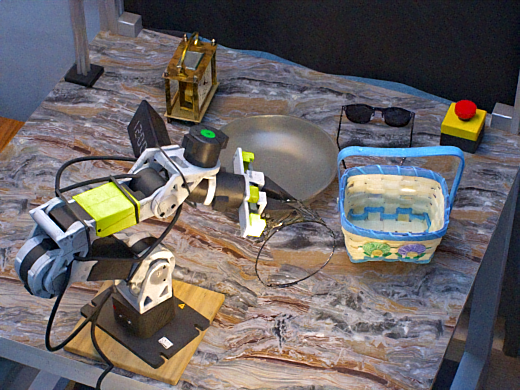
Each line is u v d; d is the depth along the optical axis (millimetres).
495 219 2473
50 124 2670
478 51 2604
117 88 2748
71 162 2166
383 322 2298
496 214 2482
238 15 2779
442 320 2301
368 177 2406
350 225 2296
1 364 3275
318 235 2447
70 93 2738
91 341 2255
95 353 2236
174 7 2844
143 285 2177
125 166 2581
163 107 2705
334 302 2331
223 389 2198
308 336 2277
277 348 2259
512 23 2534
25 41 3223
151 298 2202
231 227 2463
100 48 2843
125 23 2847
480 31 2573
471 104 2582
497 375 3296
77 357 2248
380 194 2429
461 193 2522
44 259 2018
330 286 2358
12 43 3242
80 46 2712
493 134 2640
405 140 2629
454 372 3291
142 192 2094
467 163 2581
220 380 2212
